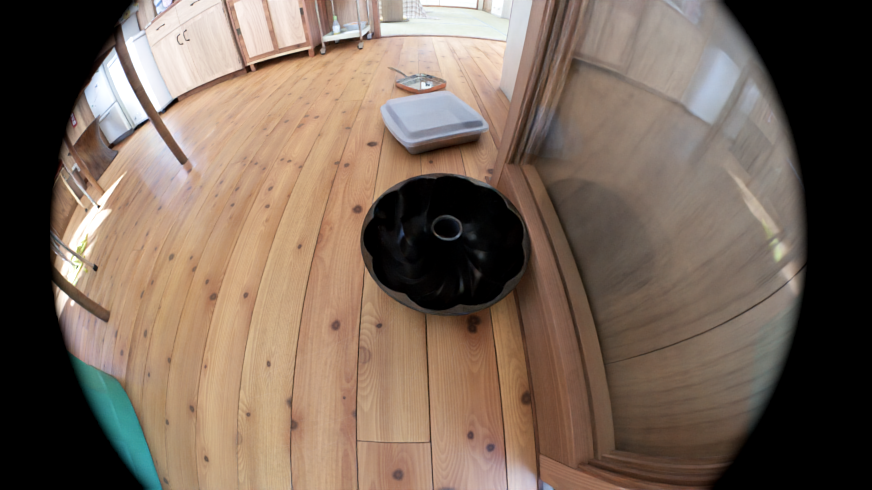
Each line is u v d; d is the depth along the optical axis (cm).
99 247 40.4
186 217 48.5
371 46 136.4
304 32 113.5
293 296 38.5
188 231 45.9
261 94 94.3
